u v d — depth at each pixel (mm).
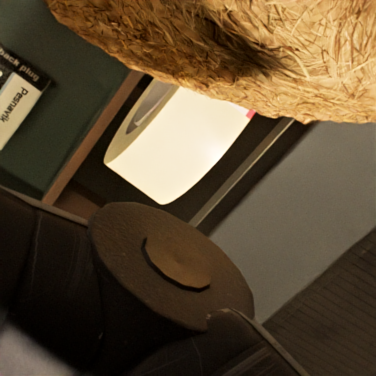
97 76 549
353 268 1529
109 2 140
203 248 110
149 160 202
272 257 298
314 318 1634
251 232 293
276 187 277
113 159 209
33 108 578
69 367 94
